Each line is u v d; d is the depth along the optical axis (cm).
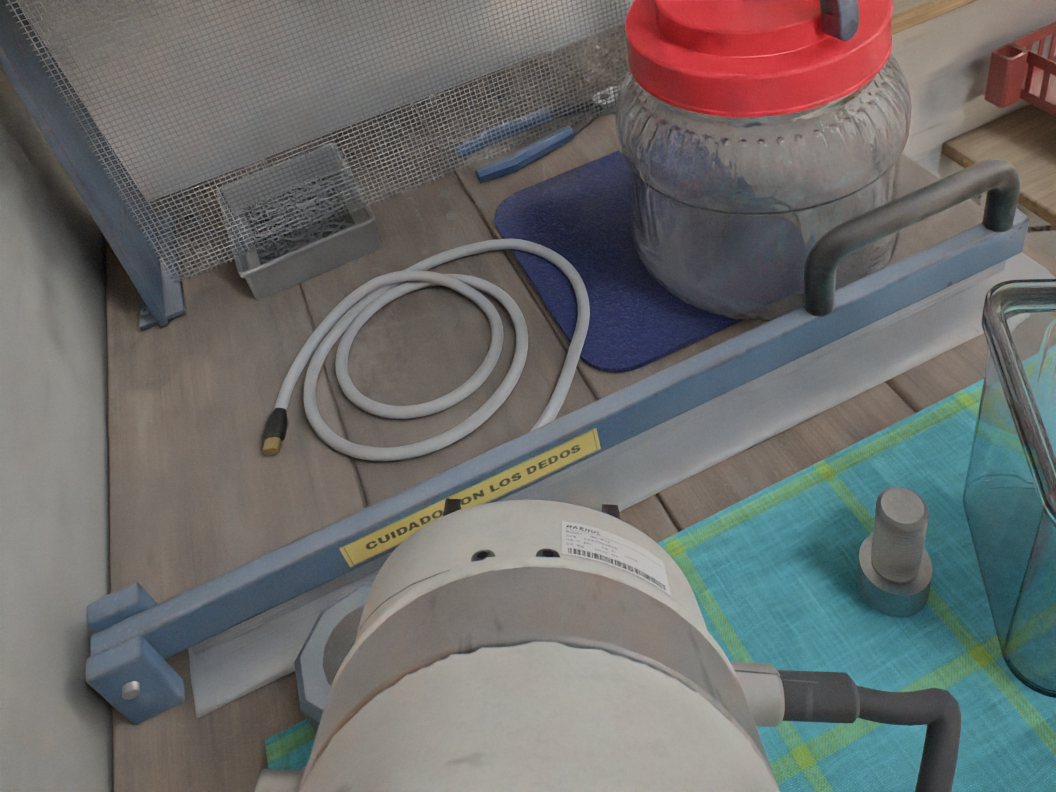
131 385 60.8
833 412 48.4
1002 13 109.9
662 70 46.0
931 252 49.8
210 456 54.5
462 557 17.9
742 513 44.6
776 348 47.9
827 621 39.8
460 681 12.3
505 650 12.8
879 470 45.0
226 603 42.3
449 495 44.2
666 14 46.8
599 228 63.2
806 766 35.7
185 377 60.4
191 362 61.4
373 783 11.0
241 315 64.2
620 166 68.4
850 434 47.1
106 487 55.0
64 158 56.4
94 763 40.6
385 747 11.6
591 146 72.0
